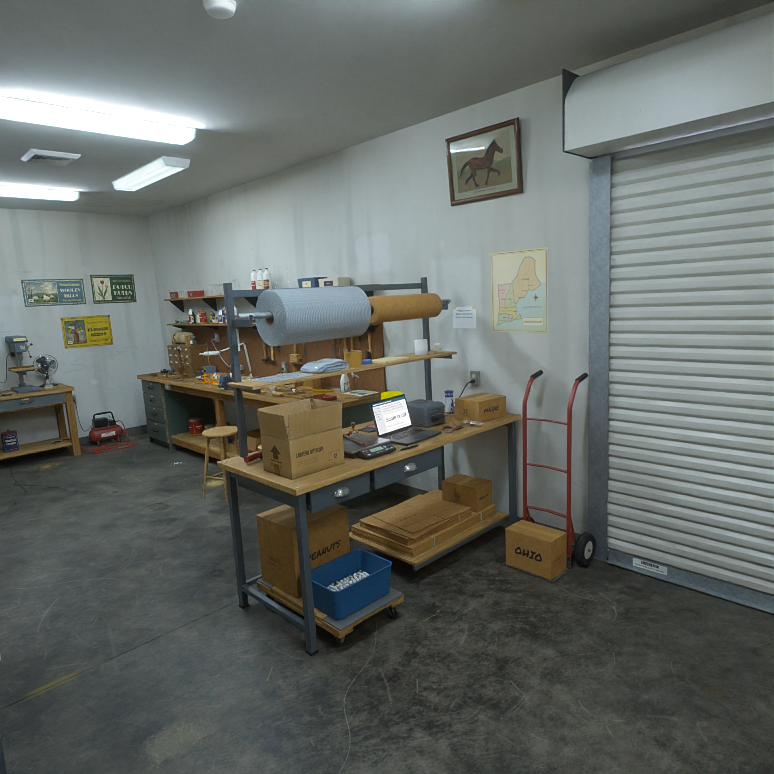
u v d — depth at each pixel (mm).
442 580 3481
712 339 2986
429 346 4256
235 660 2814
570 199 3493
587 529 3754
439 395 4512
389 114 3995
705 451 3095
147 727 2399
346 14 2544
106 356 7654
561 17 2685
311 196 5276
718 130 2881
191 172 5420
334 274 5210
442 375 4457
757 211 2770
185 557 3993
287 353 5915
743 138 2755
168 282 7742
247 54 2899
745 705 2339
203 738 2321
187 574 3739
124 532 4498
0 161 4665
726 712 2307
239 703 2512
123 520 4753
